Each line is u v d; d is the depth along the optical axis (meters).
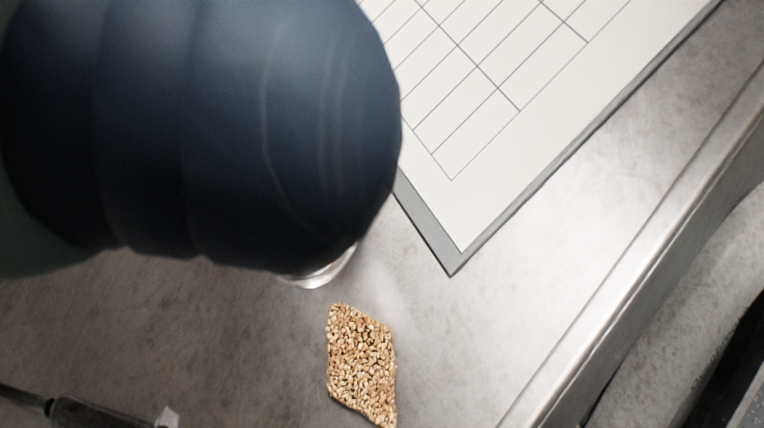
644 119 0.297
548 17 0.337
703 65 0.297
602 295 0.261
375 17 0.385
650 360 0.476
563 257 0.283
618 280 0.261
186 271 0.361
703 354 0.478
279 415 0.301
